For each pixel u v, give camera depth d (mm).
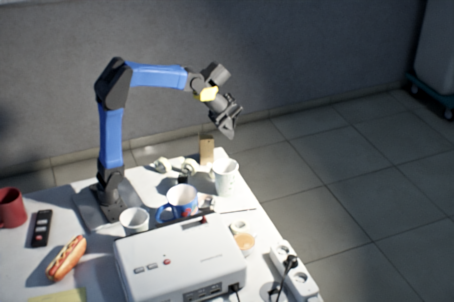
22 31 2572
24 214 1609
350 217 2721
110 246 1543
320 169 3037
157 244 1416
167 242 1422
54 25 2614
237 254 1388
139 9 2733
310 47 3282
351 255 2514
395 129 3362
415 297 2319
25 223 1619
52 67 2729
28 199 1706
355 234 2625
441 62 3272
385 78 3675
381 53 3532
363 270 2441
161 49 2906
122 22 2737
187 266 1355
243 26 3020
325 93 3541
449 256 2509
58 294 1403
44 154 2993
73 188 1750
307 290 1366
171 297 1317
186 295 1332
